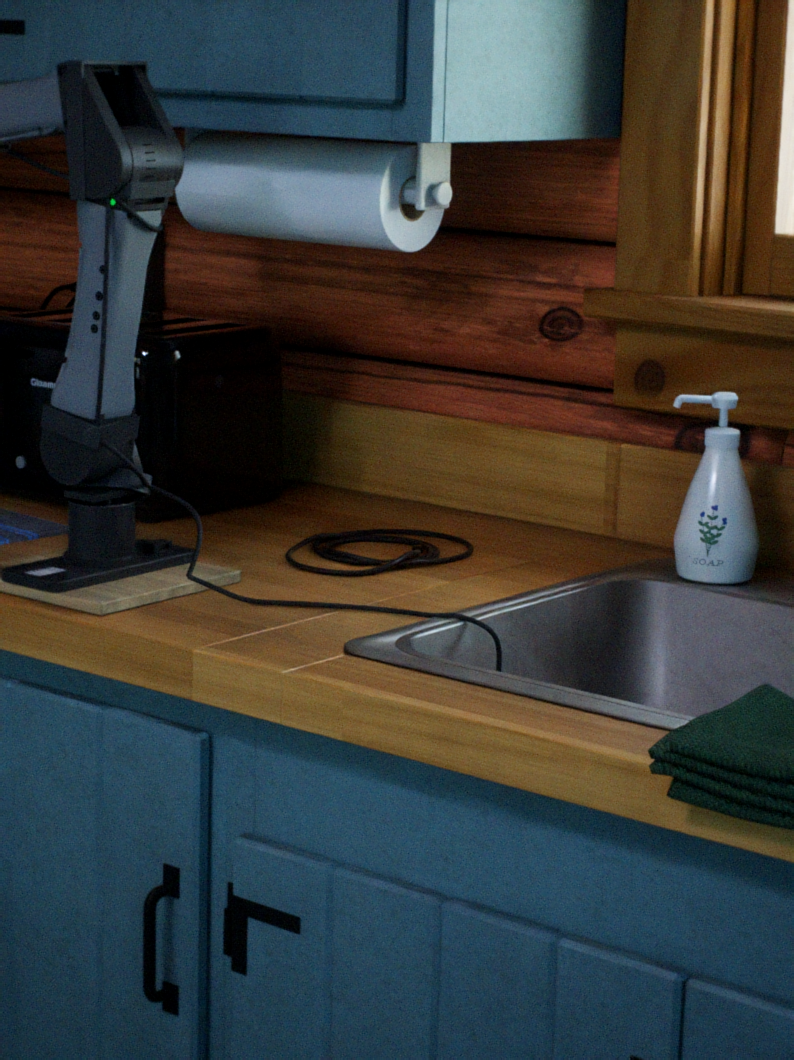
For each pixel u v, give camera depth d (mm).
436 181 2308
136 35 2312
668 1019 1715
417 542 2349
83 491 2131
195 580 2091
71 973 2131
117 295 2076
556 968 1778
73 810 2097
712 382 2318
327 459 2647
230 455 2484
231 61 2238
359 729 1834
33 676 2137
